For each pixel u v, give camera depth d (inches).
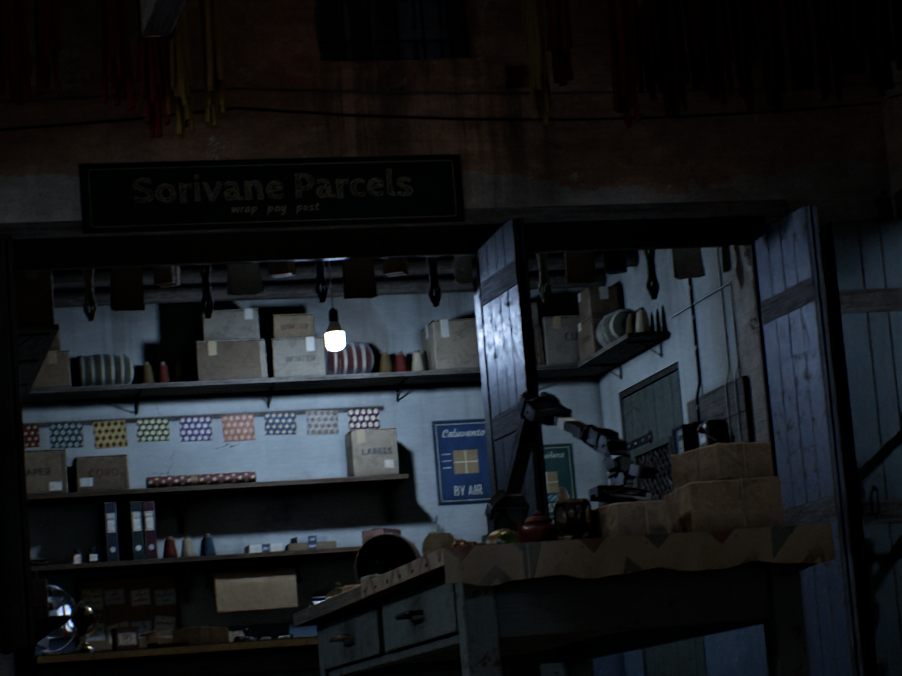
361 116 400.28
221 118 395.42
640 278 467.19
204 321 467.91
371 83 402.16
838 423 387.17
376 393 484.14
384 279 477.55
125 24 362.68
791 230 396.79
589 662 276.07
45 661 374.23
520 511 242.92
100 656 376.22
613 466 224.43
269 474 476.94
